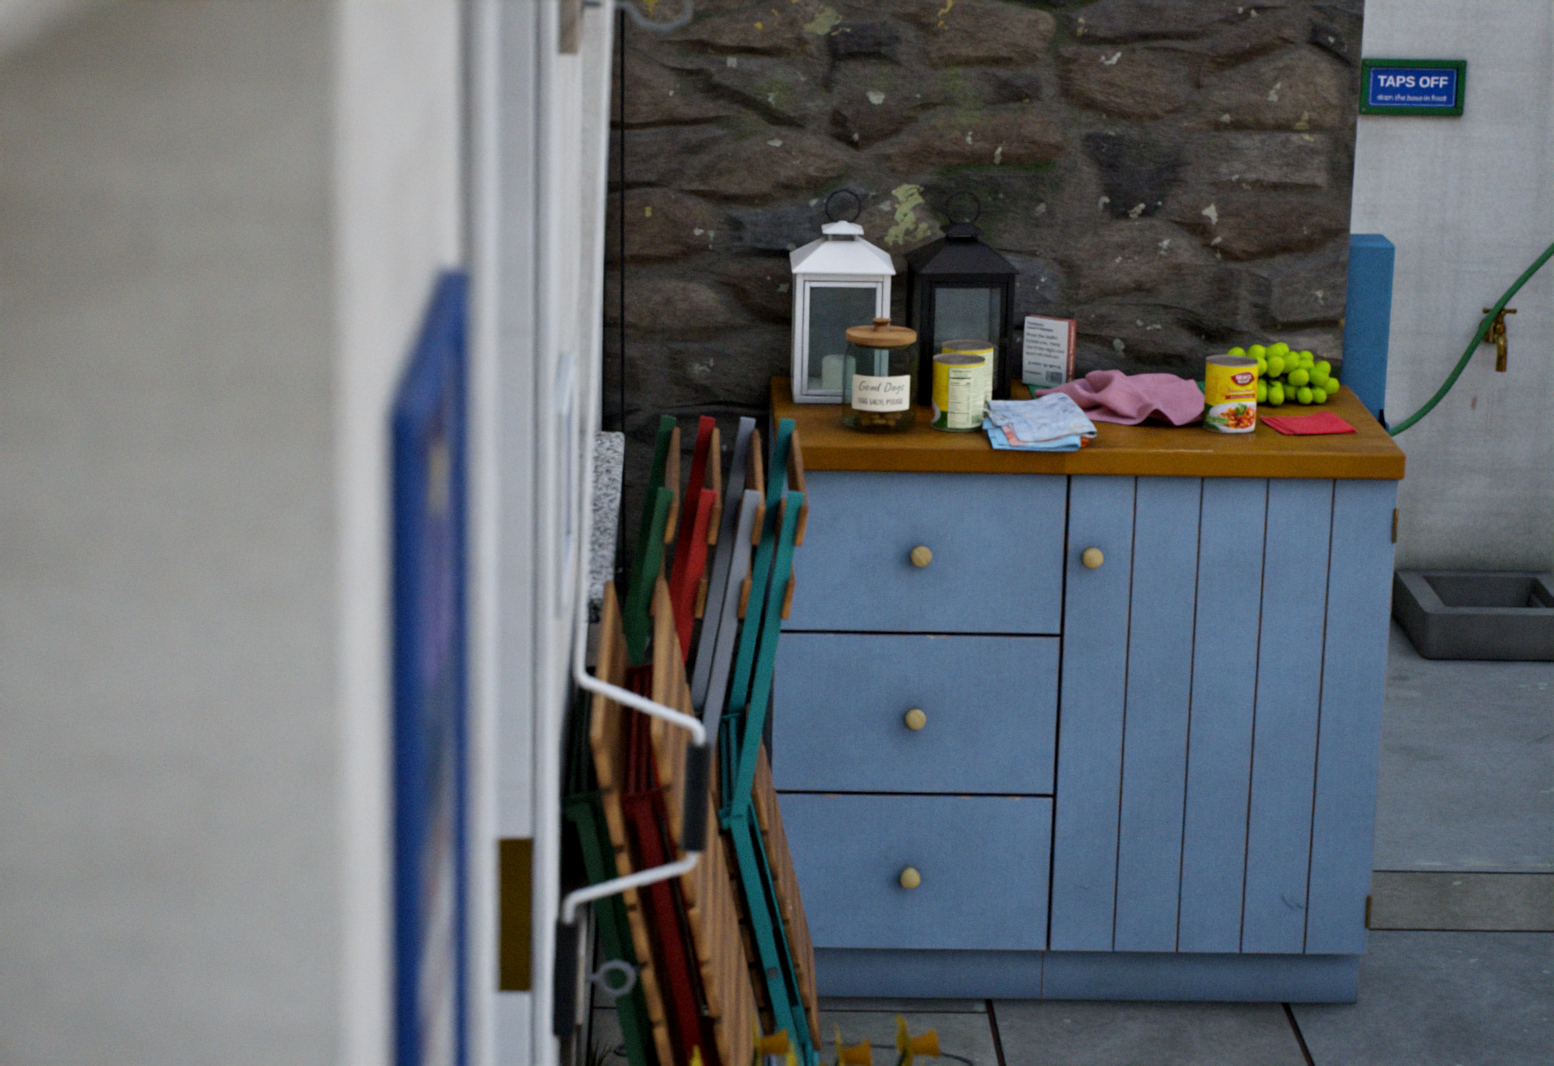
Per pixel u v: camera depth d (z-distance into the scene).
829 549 5.050
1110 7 5.304
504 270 2.827
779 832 4.645
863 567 5.058
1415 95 7.129
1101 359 5.441
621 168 5.092
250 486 1.253
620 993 3.655
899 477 5.025
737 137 5.343
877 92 5.330
